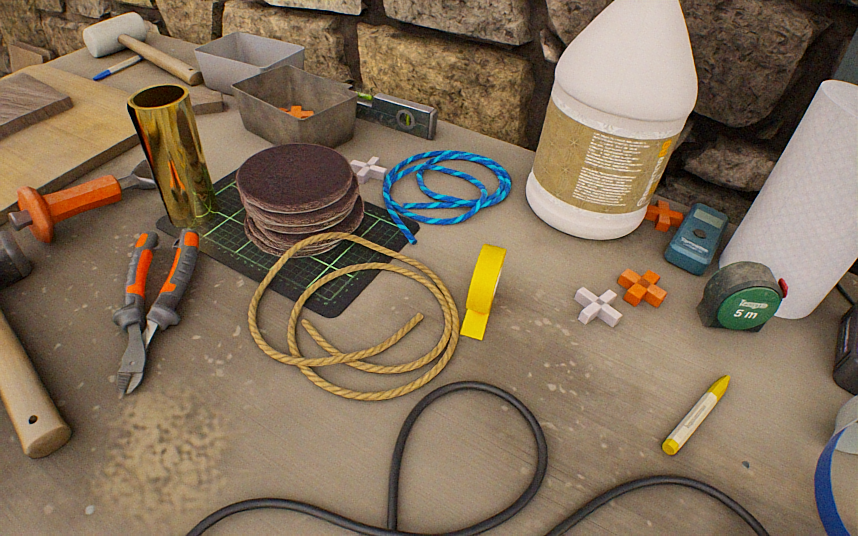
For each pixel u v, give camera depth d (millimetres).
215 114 757
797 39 538
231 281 505
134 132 675
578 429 408
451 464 380
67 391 400
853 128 378
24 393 364
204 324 463
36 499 332
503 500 362
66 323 451
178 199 528
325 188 512
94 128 681
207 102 743
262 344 441
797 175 440
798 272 472
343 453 381
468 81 818
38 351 426
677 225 616
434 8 761
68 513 328
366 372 436
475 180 648
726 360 468
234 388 416
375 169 645
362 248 550
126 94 761
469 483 370
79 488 343
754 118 624
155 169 503
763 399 436
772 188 477
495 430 403
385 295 504
